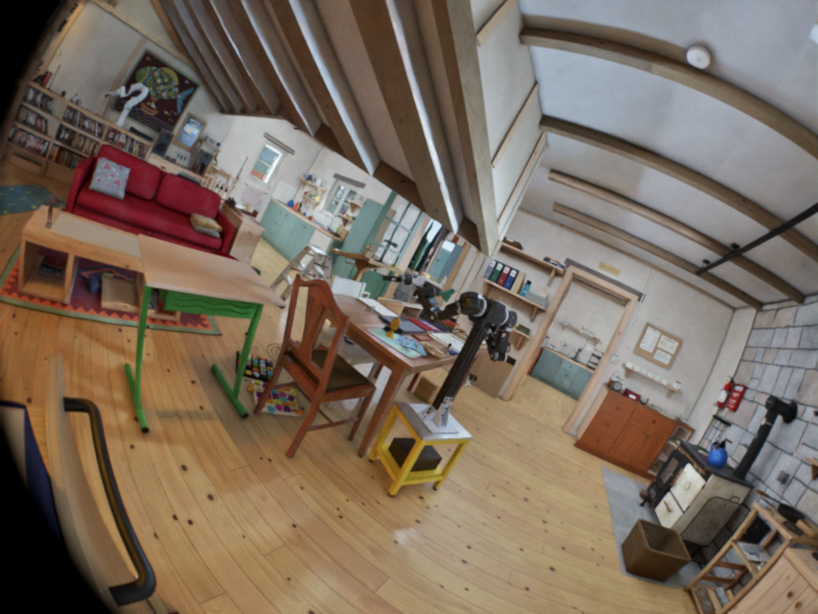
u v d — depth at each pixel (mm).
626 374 3393
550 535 1359
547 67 1417
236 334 1841
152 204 1794
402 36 954
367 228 4701
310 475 1104
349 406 1940
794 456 945
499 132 1493
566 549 1241
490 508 1490
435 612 623
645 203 2288
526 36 1158
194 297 817
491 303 1480
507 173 1827
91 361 542
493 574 932
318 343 2397
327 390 1269
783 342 1753
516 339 3960
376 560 800
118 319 896
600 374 3500
